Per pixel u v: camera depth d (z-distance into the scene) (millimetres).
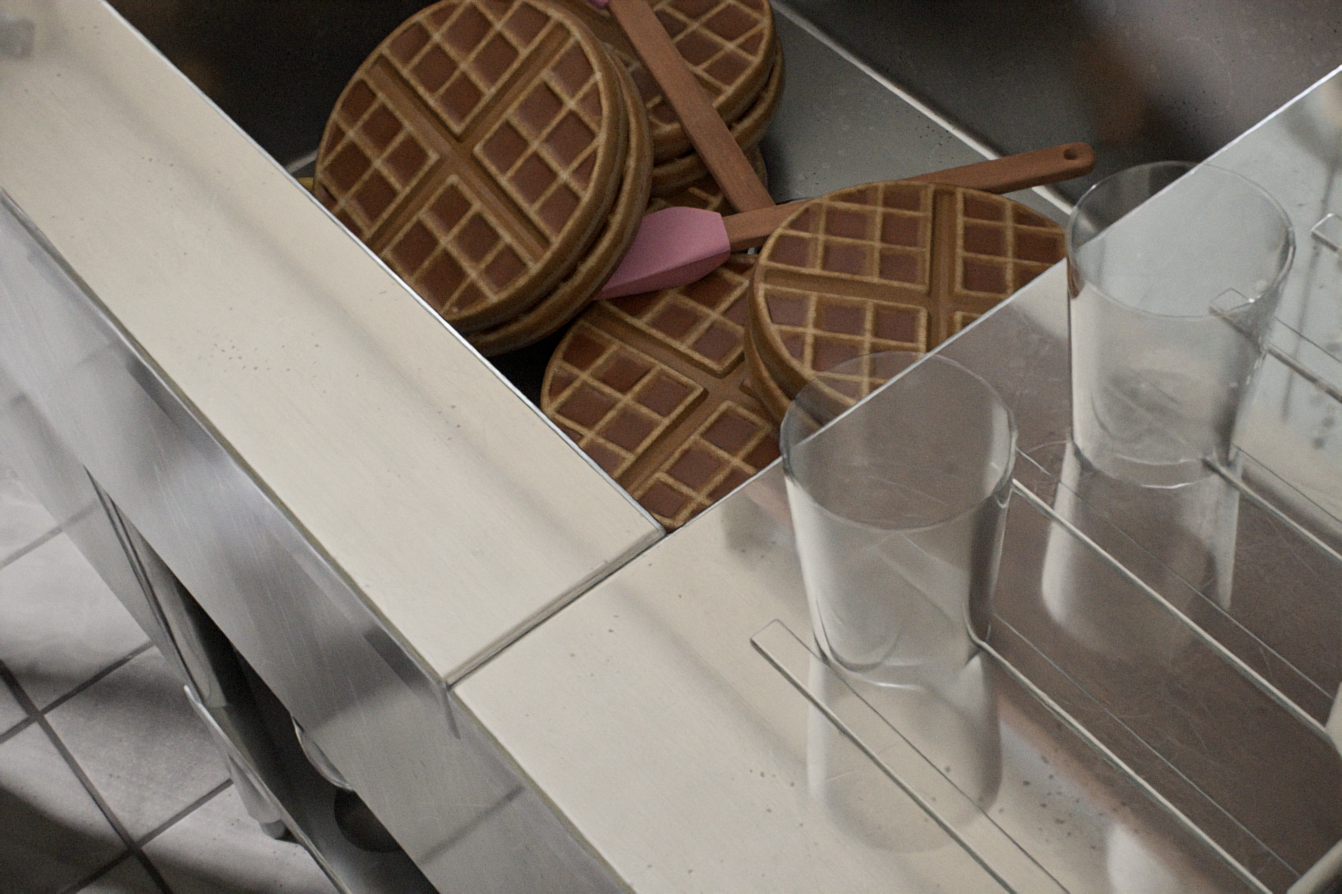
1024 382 708
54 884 1599
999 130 1139
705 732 633
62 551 1803
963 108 1156
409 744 811
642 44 1073
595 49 1029
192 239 789
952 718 629
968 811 606
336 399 732
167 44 1102
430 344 744
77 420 1052
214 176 810
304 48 1159
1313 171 758
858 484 687
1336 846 575
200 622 1395
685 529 682
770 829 611
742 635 654
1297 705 619
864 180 1147
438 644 663
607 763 630
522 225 1025
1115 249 743
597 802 622
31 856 1617
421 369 737
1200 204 753
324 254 778
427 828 879
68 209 805
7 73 860
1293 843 594
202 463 841
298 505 703
